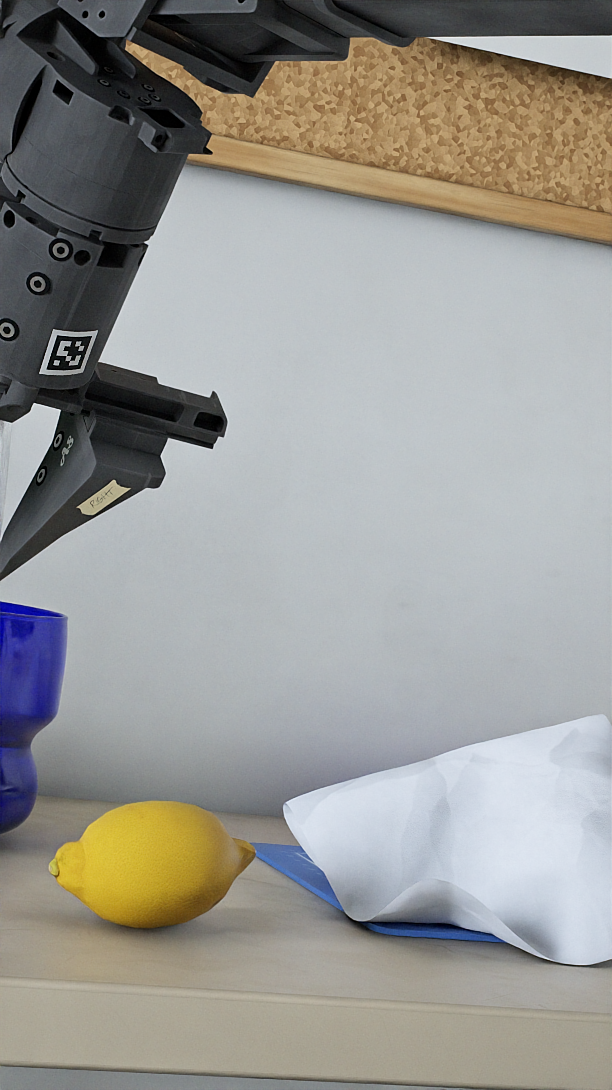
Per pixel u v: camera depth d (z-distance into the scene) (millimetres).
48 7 693
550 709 1167
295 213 1105
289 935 803
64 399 741
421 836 861
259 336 1102
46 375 718
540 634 1163
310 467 1115
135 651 1090
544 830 854
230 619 1106
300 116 1095
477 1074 725
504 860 851
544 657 1164
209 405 773
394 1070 715
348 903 845
